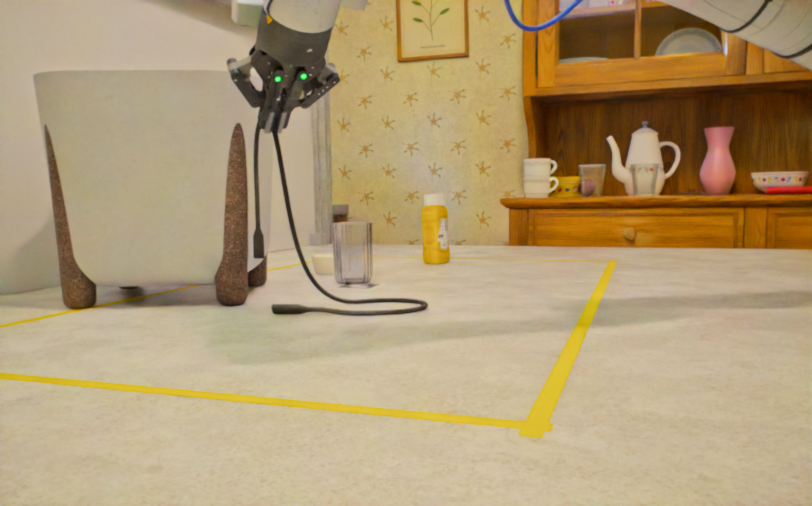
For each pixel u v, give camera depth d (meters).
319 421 0.455
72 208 0.895
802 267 1.299
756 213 1.769
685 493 0.340
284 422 0.454
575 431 0.430
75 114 0.872
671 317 0.809
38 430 0.445
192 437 0.429
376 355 0.639
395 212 2.578
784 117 2.090
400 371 0.581
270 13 0.698
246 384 0.547
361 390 0.526
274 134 0.835
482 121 2.434
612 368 0.581
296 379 0.560
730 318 0.798
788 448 0.397
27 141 1.111
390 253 1.728
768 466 0.371
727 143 2.071
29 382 0.562
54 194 0.901
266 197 1.045
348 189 2.632
